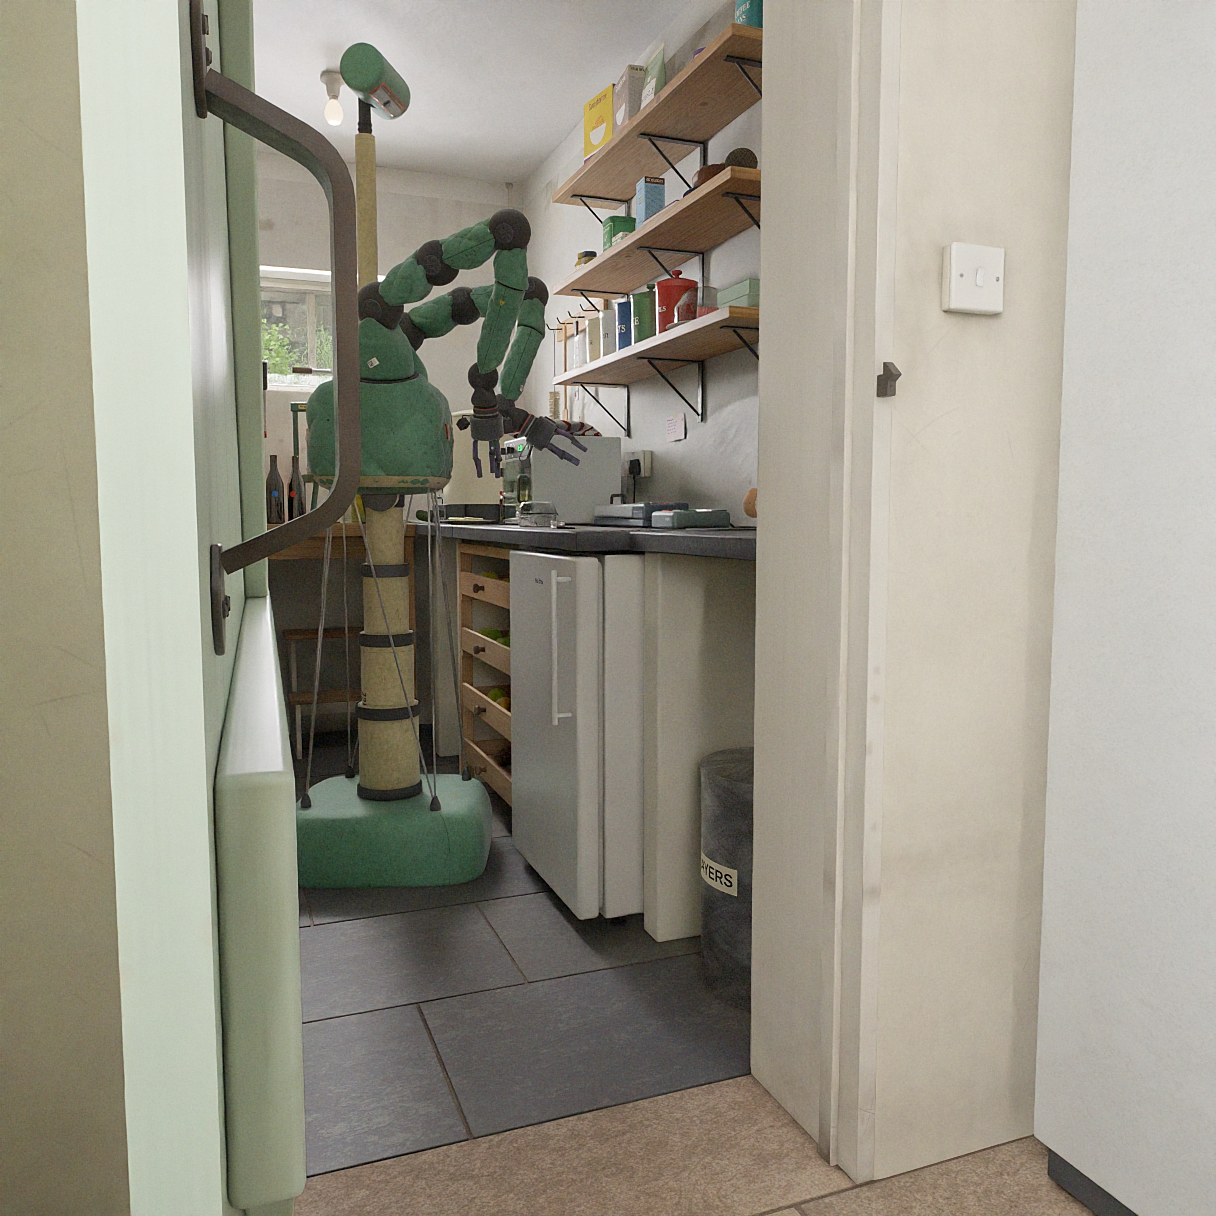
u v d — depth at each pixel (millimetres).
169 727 246
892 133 1278
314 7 2883
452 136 3866
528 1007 1897
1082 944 1311
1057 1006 1355
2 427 945
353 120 3708
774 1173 1419
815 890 1468
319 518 316
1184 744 1162
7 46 922
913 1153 1430
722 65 2304
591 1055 1728
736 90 2440
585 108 3276
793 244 1467
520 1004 1908
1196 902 1154
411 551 3842
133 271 235
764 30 1524
